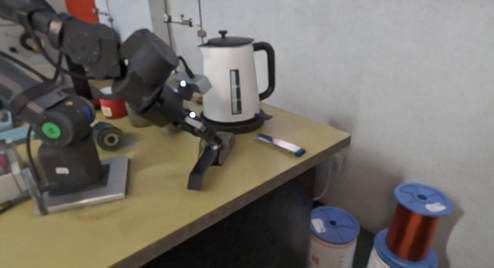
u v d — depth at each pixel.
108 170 0.559
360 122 1.283
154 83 0.434
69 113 0.458
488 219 1.013
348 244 1.045
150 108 0.454
